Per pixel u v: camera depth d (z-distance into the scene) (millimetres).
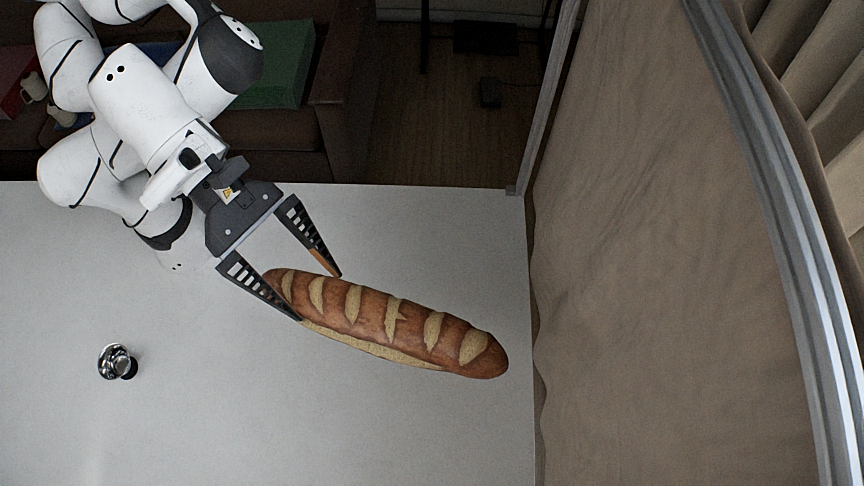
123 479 759
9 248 993
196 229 919
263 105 1665
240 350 891
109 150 665
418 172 2040
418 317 529
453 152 2091
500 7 2421
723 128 302
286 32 1741
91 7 560
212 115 582
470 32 2345
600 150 577
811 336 182
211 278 963
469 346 505
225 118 1676
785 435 226
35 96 1735
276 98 1636
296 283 586
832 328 171
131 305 930
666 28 390
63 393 832
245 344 897
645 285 452
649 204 423
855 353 165
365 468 790
